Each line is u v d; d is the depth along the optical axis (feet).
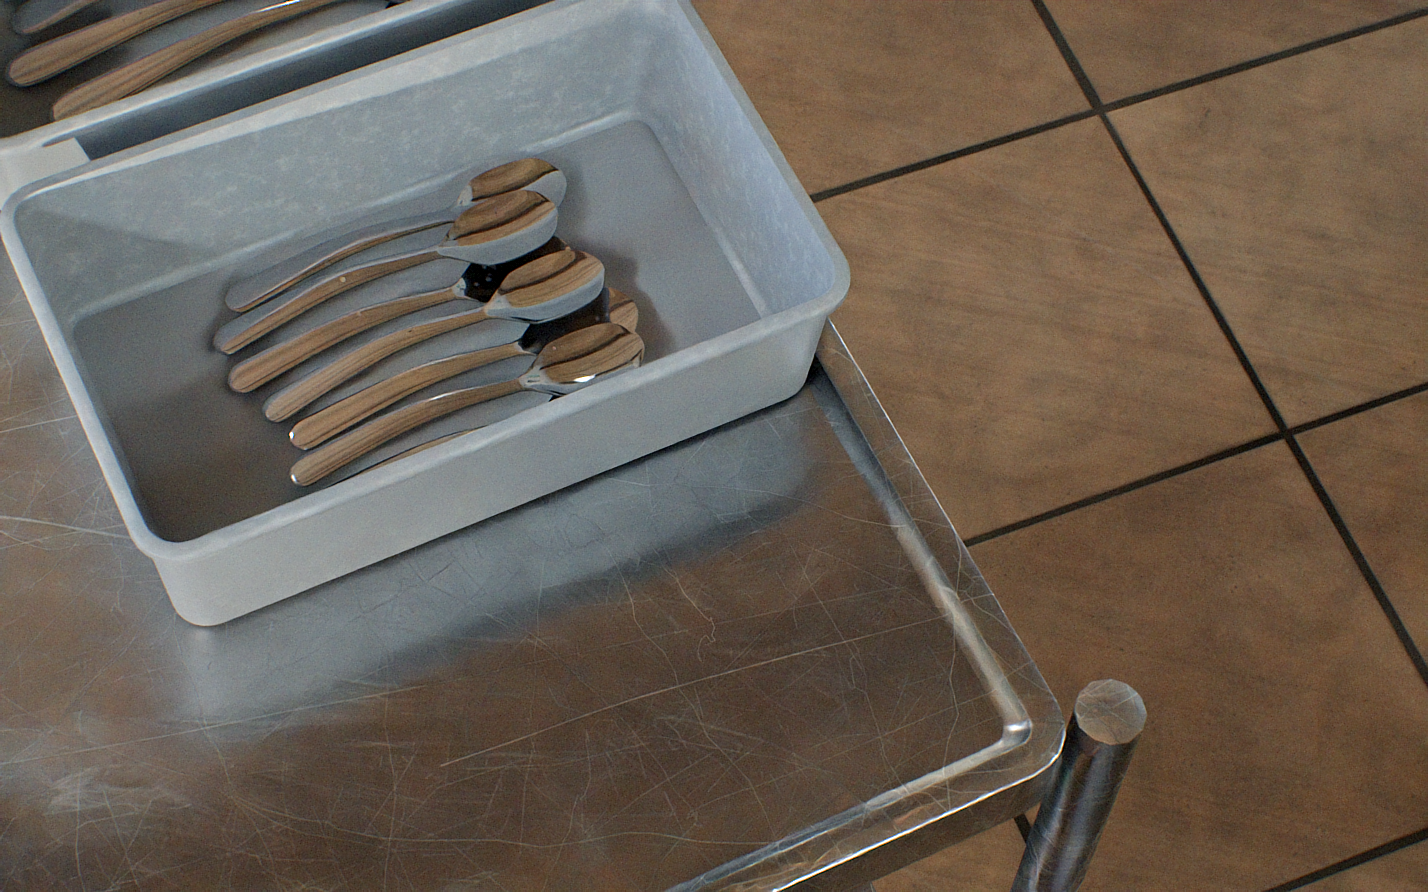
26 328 3.408
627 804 3.134
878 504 3.344
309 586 3.231
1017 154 7.118
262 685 3.185
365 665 3.204
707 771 3.159
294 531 3.096
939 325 6.847
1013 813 3.225
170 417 3.346
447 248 3.440
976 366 6.793
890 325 6.840
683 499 3.335
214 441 3.332
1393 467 6.709
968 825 3.186
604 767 3.155
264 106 3.307
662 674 3.217
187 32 3.637
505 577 3.270
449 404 3.308
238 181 3.372
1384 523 6.630
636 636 3.240
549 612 3.250
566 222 3.517
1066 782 3.280
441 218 3.473
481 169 3.549
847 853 3.090
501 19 3.394
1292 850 6.196
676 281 3.481
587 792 3.139
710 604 3.266
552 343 3.382
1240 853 6.186
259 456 3.325
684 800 3.140
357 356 3.346
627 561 3.289
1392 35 7.376
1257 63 7.313
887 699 3.216
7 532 3.266
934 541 3.293
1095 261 6.965
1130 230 7.017
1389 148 7.189
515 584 3.266
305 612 3.234
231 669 3.193
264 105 3.308
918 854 3.187
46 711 3.155
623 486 3.339
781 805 3.143
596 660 3.222
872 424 3.370
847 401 3.384
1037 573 6.513
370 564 3.269
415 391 3.332
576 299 3.411
